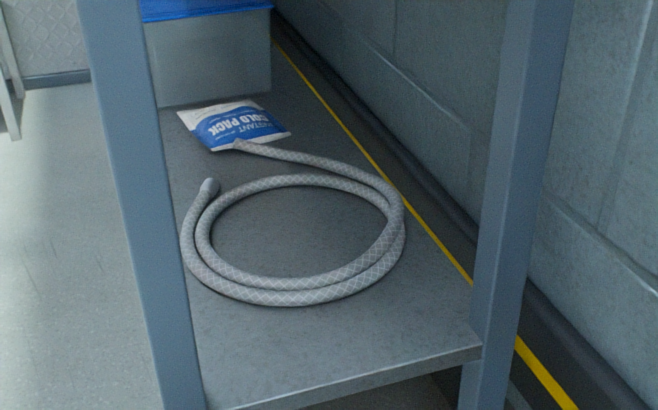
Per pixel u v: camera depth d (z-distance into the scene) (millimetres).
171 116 1099
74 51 2078
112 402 1037
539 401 703
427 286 722
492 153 565
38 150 1748
